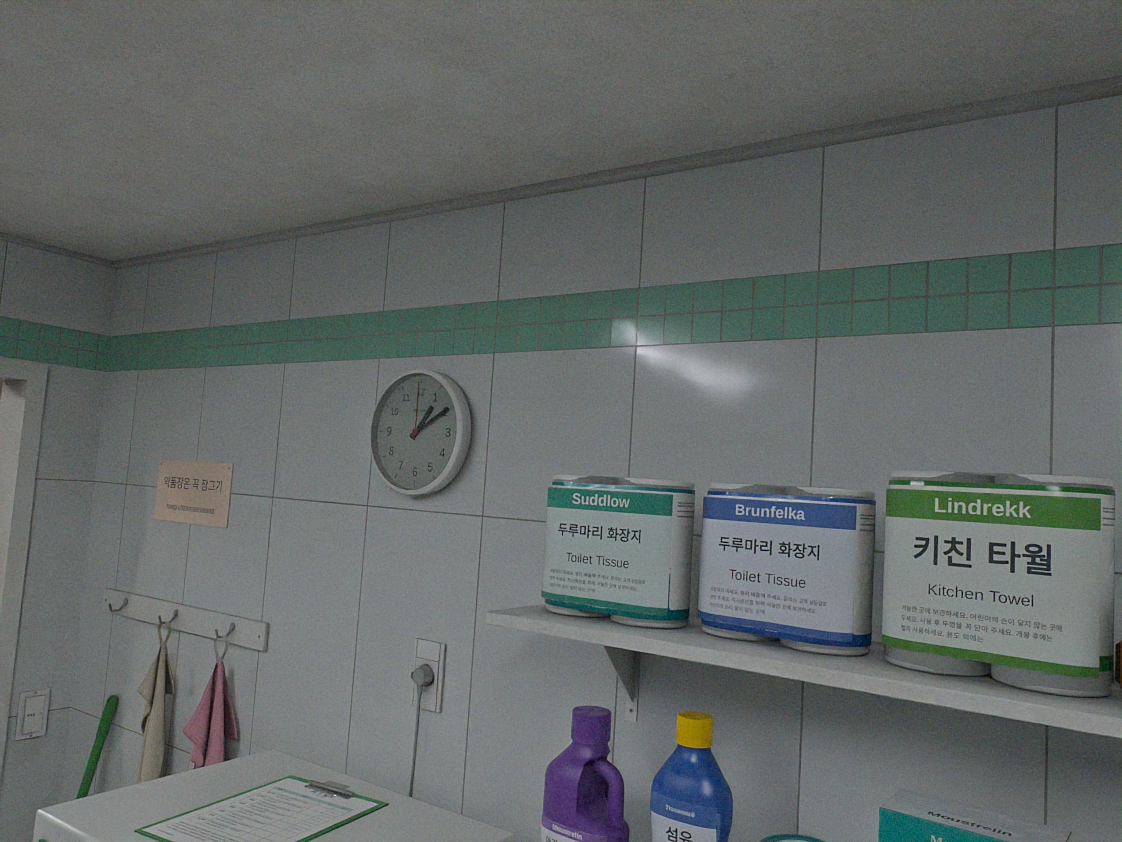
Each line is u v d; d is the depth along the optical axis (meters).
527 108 1.233
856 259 1.226
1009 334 1.105
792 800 1.198
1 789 2.140
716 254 1.351
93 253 2.261
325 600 1.769
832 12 0.946
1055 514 0.882
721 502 1.115
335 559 1.765
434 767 1.562
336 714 1.717
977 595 0.922
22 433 2.168
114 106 1.317
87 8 1.036
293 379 1.900
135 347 2.279
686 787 1.122
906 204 1.195
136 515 2.194
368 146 1.412
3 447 2.213
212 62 1.154
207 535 2.017
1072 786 1.017
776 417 1.268
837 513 1.026
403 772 1.602
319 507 1.809
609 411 1.432
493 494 1.551
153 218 1.904
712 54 1.051
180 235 2.030
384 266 1.774
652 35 1.016
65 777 2.253
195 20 1.048
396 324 1.735
